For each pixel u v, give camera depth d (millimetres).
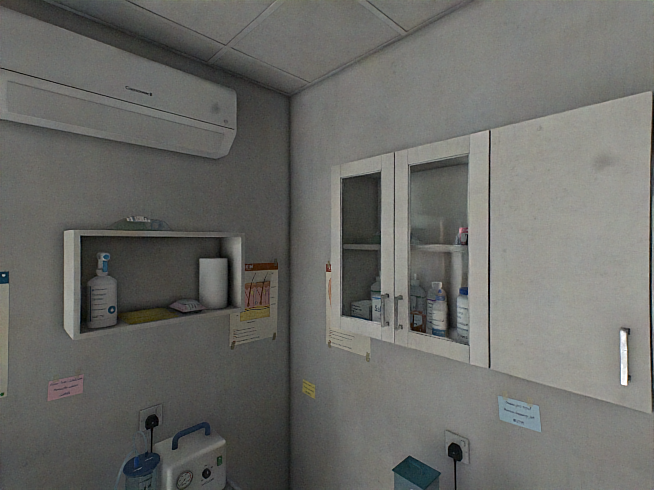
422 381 1366
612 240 722
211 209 1657
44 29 1081
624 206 709
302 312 1913
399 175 1099
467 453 1230
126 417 1412
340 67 1660
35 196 1214
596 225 740
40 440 1231
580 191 760
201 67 1624
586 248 752
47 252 1236
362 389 1594
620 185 713
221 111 1480
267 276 1883
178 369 1553
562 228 783
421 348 1044
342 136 1682
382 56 1504
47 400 1241
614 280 720
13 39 1033
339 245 1297
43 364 1232
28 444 1210
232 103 1517
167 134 1375
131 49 1422
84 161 1310
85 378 1316
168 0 1220
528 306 833
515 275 853
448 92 1283
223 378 1706
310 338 1864
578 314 763
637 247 695
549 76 1052
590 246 747
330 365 1750
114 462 1387
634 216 698
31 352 1210
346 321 1272
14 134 1179
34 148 1213
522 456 1111
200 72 1621
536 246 820
